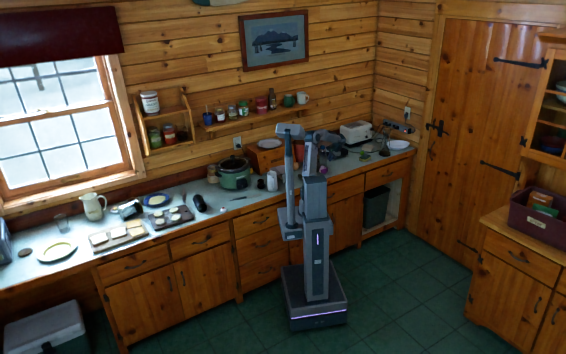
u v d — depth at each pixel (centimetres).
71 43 234.3
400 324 298.0
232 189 306.7
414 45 333.0
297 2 311.4
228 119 310.0
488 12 269.6
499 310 270.4
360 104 389.4
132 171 297.5
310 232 256.6
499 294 266.7
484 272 272.2
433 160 347.8
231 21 289.4
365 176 342.1
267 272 318.3
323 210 252.1
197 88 295.3
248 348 283.7
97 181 284.9
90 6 239.9
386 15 349.8
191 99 296.1
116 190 290.8
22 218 263.9
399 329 294.0
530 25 249.9
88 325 307.4
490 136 294.6
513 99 272.0
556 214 232.4
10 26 216.2
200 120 306.5
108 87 275.4
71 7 235.1
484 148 301.7
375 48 371.9
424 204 372.2
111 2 245.1
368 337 288.6
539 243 235.4
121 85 264.6
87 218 276.9
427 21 315.6
